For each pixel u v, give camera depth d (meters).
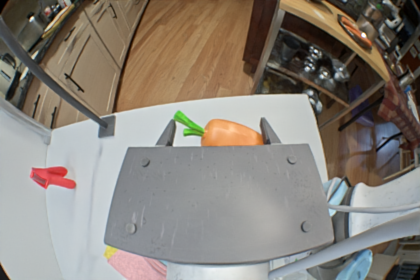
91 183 0.346
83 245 0.286
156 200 0.079
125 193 0.081
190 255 0.061
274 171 0.087
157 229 0.069
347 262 0.112
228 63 1.325
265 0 0.634
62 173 0.335
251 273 0.054
